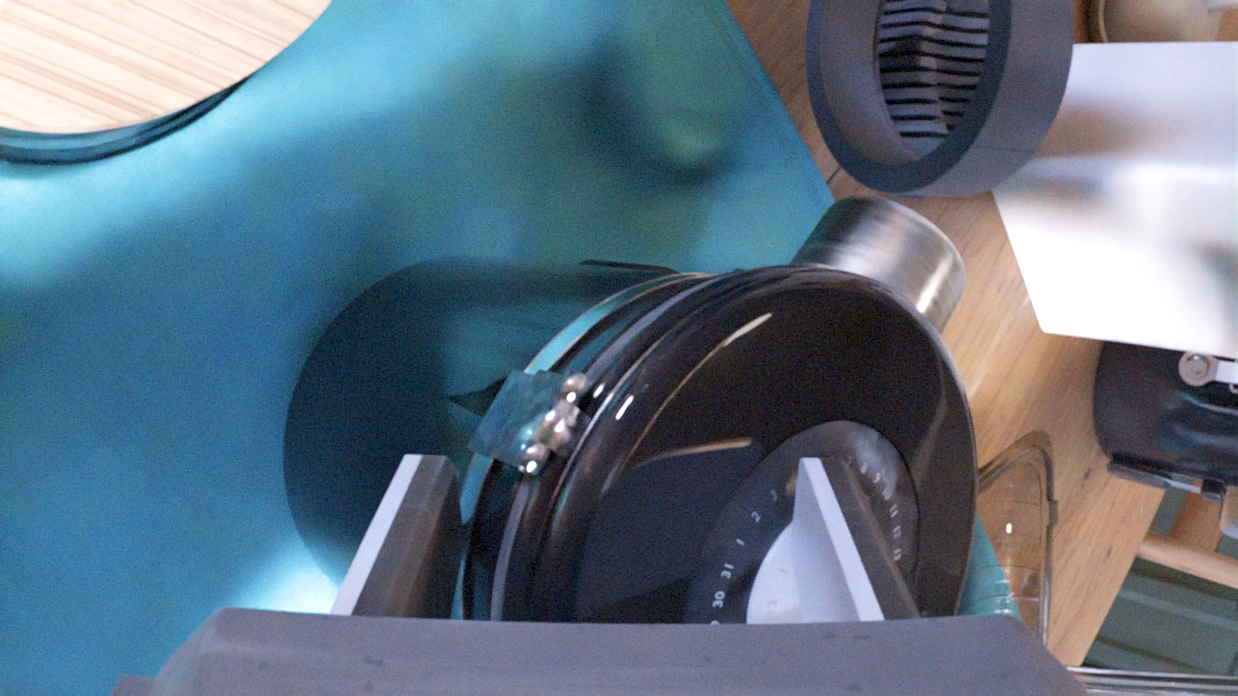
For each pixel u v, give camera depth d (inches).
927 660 3.69
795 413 6.61
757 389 6.34
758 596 6.59
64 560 8.72
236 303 9.66
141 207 8.86
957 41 15.82
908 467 7.61
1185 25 19.32
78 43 4.26
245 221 9.60
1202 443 20.51
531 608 5.64
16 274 8.10
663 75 12.86
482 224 11.45
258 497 10.09
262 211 9.70
